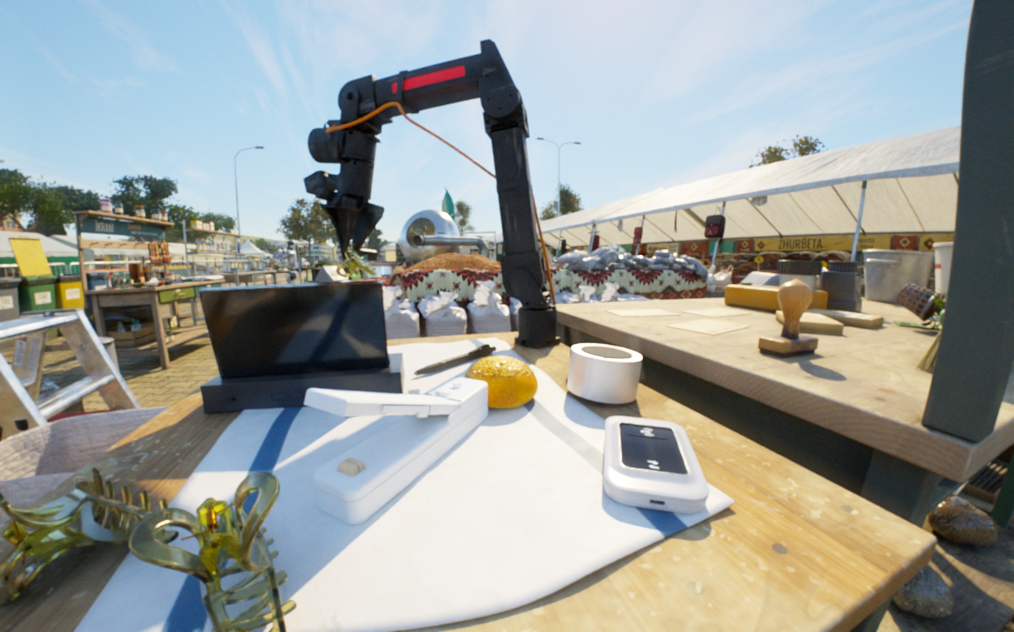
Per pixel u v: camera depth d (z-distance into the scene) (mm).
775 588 120
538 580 132
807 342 317
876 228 6128
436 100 521
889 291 762
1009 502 689
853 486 236
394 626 112
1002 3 118
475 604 122
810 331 425
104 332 2540
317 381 304
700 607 117
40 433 409
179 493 175
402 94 509
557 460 223
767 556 137
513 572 137
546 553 146
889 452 176
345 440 245
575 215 12996
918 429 161
